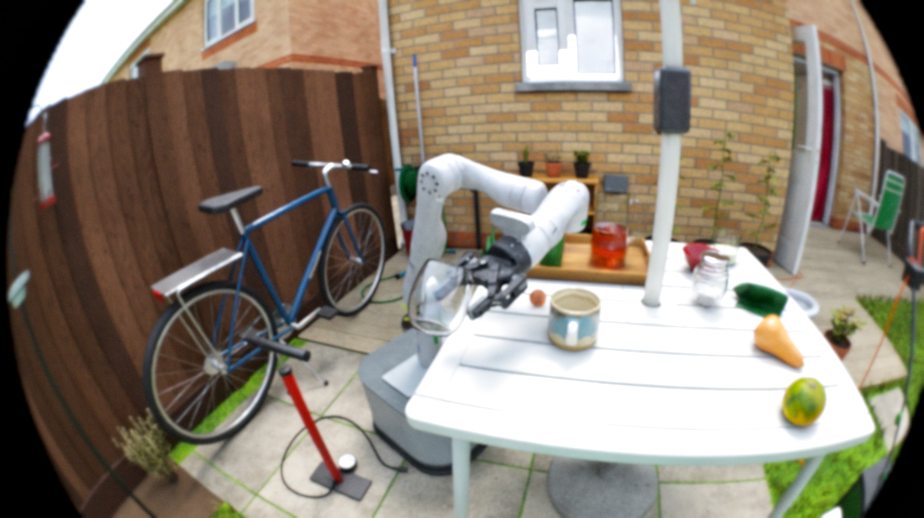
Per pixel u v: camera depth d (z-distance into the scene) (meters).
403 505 0.973
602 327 0.642
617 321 0.657
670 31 0.475
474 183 0.797
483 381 0.535
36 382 0.417
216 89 1.235
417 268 0.961
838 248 2.491
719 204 2.254
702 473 0.938
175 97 1.044
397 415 1.032
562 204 0.619
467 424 0.454
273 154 1.649
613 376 0.516
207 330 1.315
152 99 0.923
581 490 0.926
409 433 1.028
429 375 0.553
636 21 1.936
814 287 1.908
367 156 2.503
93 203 0.765
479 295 0.791
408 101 2.661
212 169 1.300
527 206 0.691
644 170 2.350
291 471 1.072
